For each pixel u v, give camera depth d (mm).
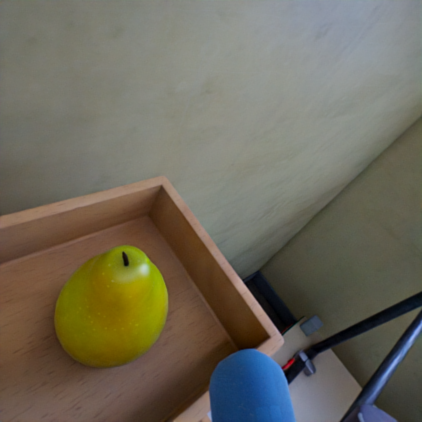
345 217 1229
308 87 422
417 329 686
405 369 1236
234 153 444
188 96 297
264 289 1628
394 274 1162
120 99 254
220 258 242
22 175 257
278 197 761
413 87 701
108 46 214
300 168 682
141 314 170
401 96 702
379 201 1128
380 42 444
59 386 196
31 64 196
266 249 1265
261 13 272
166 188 262
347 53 413
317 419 1052
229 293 240
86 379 203
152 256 270
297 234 1404
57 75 210
